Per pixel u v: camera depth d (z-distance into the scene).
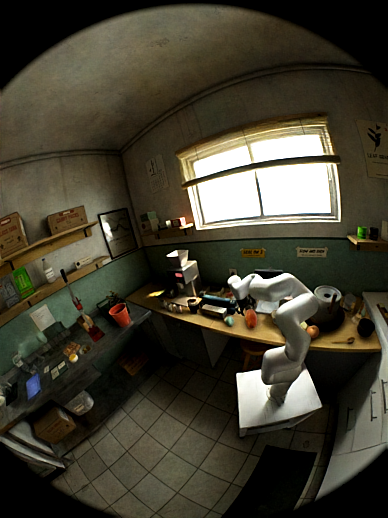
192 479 0.366
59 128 0.543
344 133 0.401
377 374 0.292
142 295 1.676
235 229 1.174
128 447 0.623
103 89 0.411
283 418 0.402
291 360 0.380
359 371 0.492
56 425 0.450
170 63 0.354
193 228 1.389
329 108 0.359
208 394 1.161
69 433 0.505
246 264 1.250
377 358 0.357
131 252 1.769
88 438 0.606
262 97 0.558
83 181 1.153
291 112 0.530
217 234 1.282
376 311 0.507
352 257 0.714
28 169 0.627
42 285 0.907
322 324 0.691
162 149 1.167
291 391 0.519
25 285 0.695
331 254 0.812
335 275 0.839
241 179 1.065
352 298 0.666
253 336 0.833
